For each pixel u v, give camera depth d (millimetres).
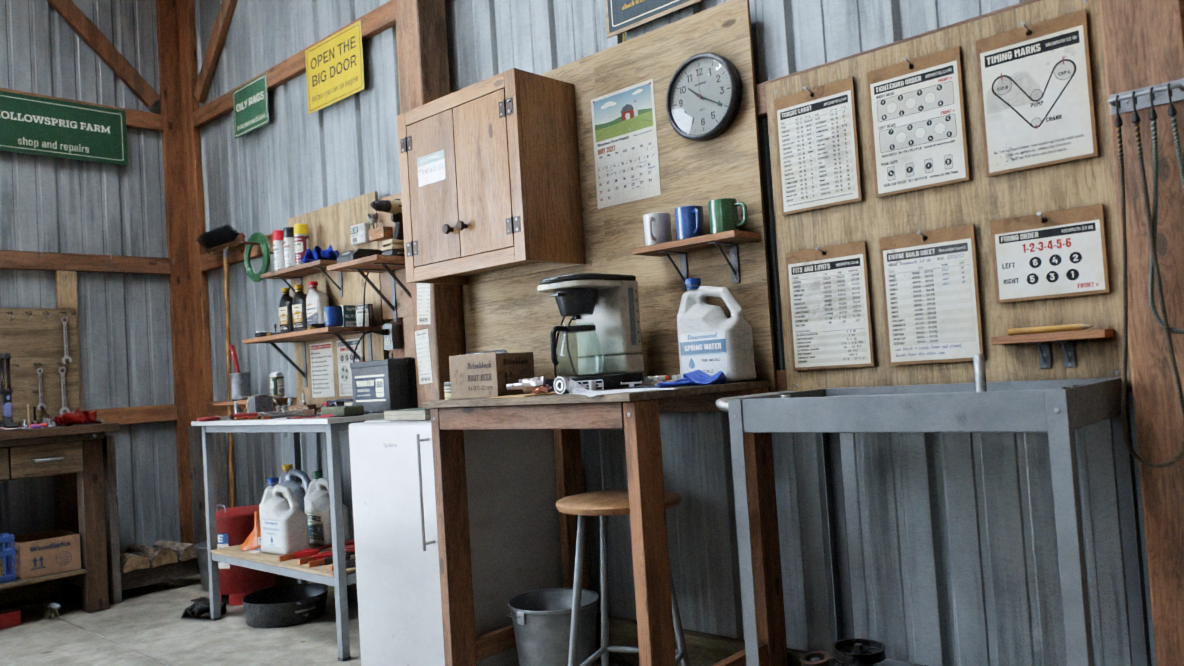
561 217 2873
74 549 4092
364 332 3758
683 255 2667
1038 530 2061
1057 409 1551
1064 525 1548
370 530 2845
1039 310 2002
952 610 2217
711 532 2681
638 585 2047
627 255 2820
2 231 4391
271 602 3894
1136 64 1759
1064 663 2029
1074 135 1938
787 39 2485
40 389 4392
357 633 3461
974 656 2164
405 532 2718
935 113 2142
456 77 3458
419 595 2675
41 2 4593
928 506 2234
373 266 3501
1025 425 1591
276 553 3595
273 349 4460
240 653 3294
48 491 4457
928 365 2173
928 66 2152
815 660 1979
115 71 4814
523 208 2751
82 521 4114
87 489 4111
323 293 3960
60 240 4595
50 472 3989
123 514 4704
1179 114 1712
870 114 2253
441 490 2534
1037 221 1993
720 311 2459
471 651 2564
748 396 2192
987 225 2075
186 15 4985
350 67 3881
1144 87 1751
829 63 2355
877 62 2249
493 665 2694
